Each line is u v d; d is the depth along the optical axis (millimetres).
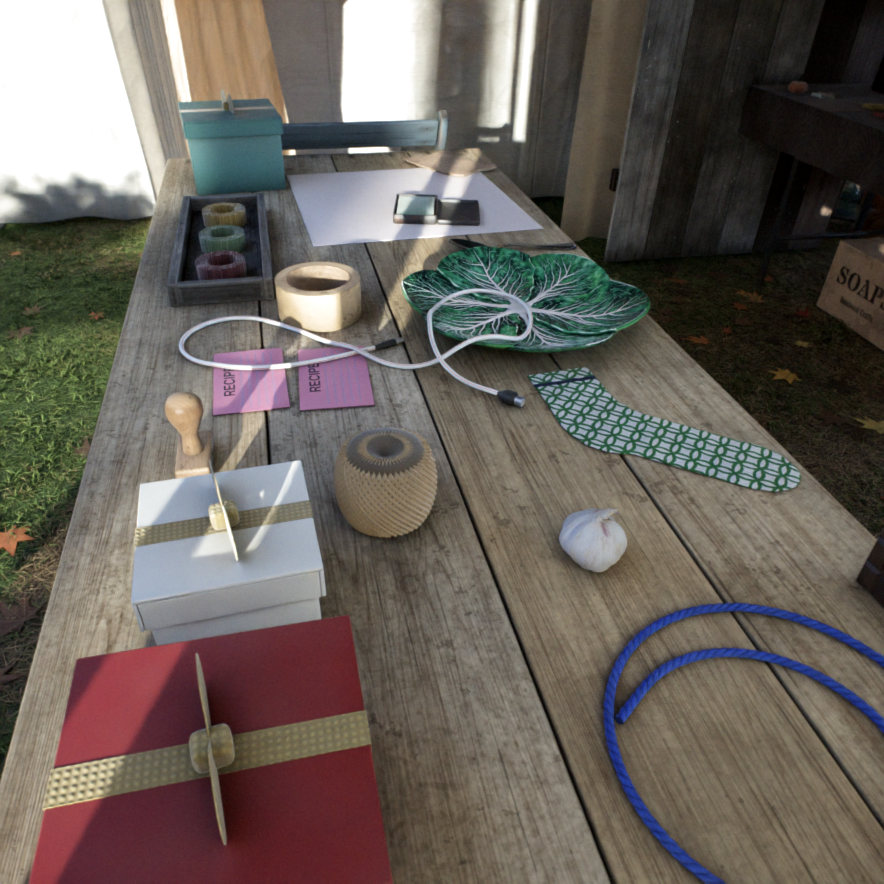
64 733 329
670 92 2665
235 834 295
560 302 922
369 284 984
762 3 2552
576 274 970
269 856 288
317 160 1469
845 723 459
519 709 461
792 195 3042
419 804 410
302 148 1507
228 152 1243
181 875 282
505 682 477
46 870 282
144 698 344
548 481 650
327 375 782
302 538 464
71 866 283
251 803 305
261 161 1269
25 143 2990
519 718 456
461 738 444
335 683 354
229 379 770
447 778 423
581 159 2897
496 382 786
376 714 456
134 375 776
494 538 588
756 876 384
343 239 1116
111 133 3044
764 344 2487
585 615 526
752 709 466
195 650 367
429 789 418
